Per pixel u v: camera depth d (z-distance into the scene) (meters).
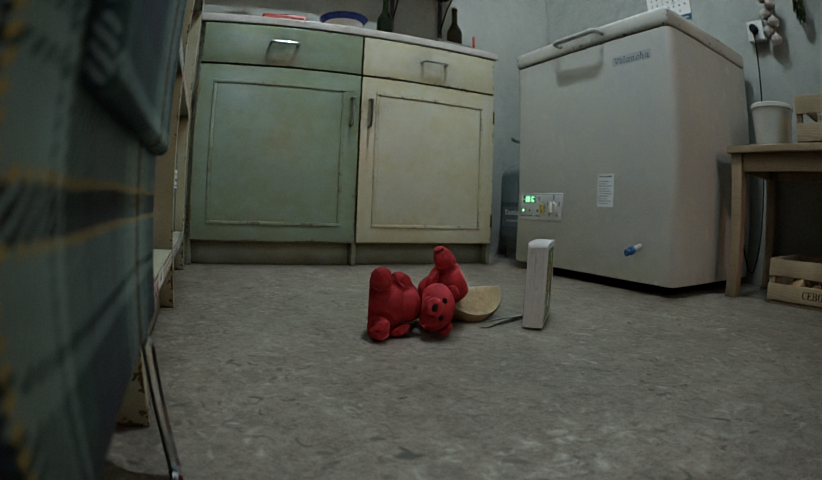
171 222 0.913
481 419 0.491
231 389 0.537
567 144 1.619
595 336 0.832
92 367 0.127
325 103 1.707
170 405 0.463
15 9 0.064
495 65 2.458
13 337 0.071
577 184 1.573
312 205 1.709
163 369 0.570
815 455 0.272
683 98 1.175
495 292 0.997
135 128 0.184
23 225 0.077
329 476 0.363
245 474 0.350
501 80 2.475
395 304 0.814
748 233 1.373
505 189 2.248
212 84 1.551
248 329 0.819
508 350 0.758
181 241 1.343
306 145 1.690
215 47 1.545
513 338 0.833
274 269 1.592
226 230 1.599
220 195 1.586
